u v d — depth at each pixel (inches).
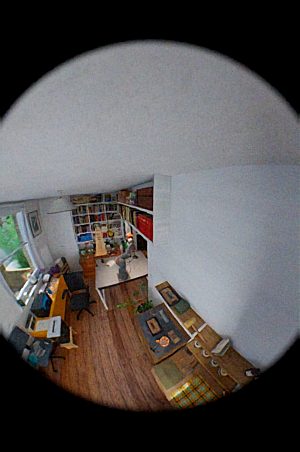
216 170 18.77
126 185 62.22
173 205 35.13
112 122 6.52
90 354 34.00
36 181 18.07
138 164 20.66
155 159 17.57
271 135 3.95
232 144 8.29
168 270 43.61
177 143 10.93
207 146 10.43
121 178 36.93
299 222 6.33
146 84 2.97
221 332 18.22
